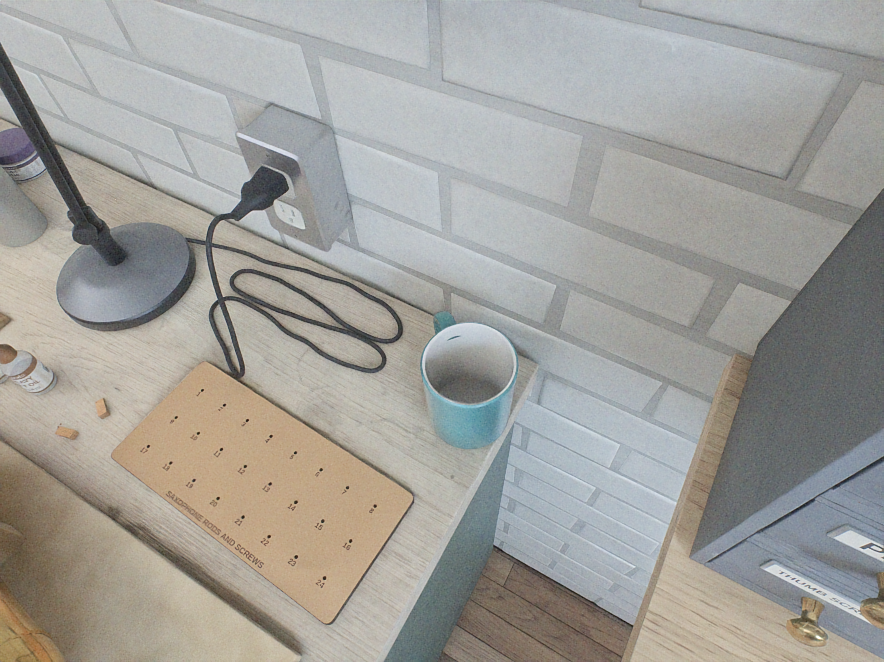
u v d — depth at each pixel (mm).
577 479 770
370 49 390
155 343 594
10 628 350
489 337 486
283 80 461
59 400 561
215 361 580
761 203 330
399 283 611
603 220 402
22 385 545
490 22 330
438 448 521
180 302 623
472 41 345
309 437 523
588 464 712
